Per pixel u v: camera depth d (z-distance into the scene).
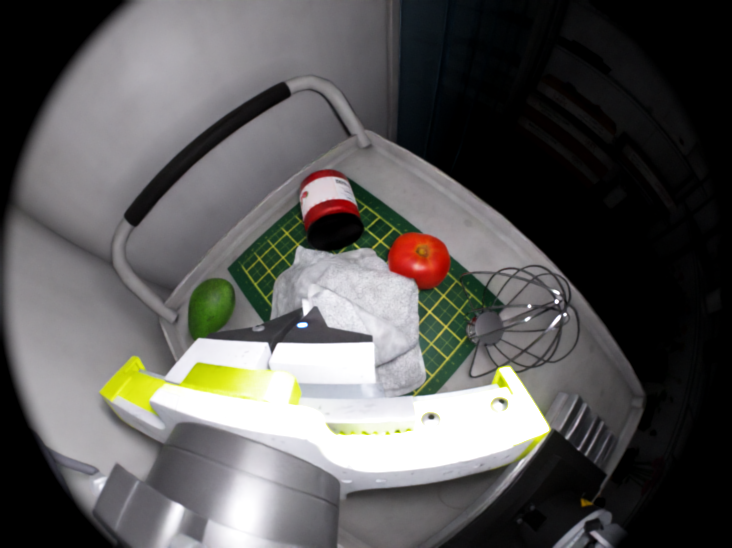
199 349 0.075
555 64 0.768
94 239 0.168
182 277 0.373
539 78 0.964
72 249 0.129
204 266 0.271
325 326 0.102
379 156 0.329
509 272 0.256
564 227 1.160
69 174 0.087
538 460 0.140
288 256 0.278
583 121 0.785
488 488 0.168
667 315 0.528
